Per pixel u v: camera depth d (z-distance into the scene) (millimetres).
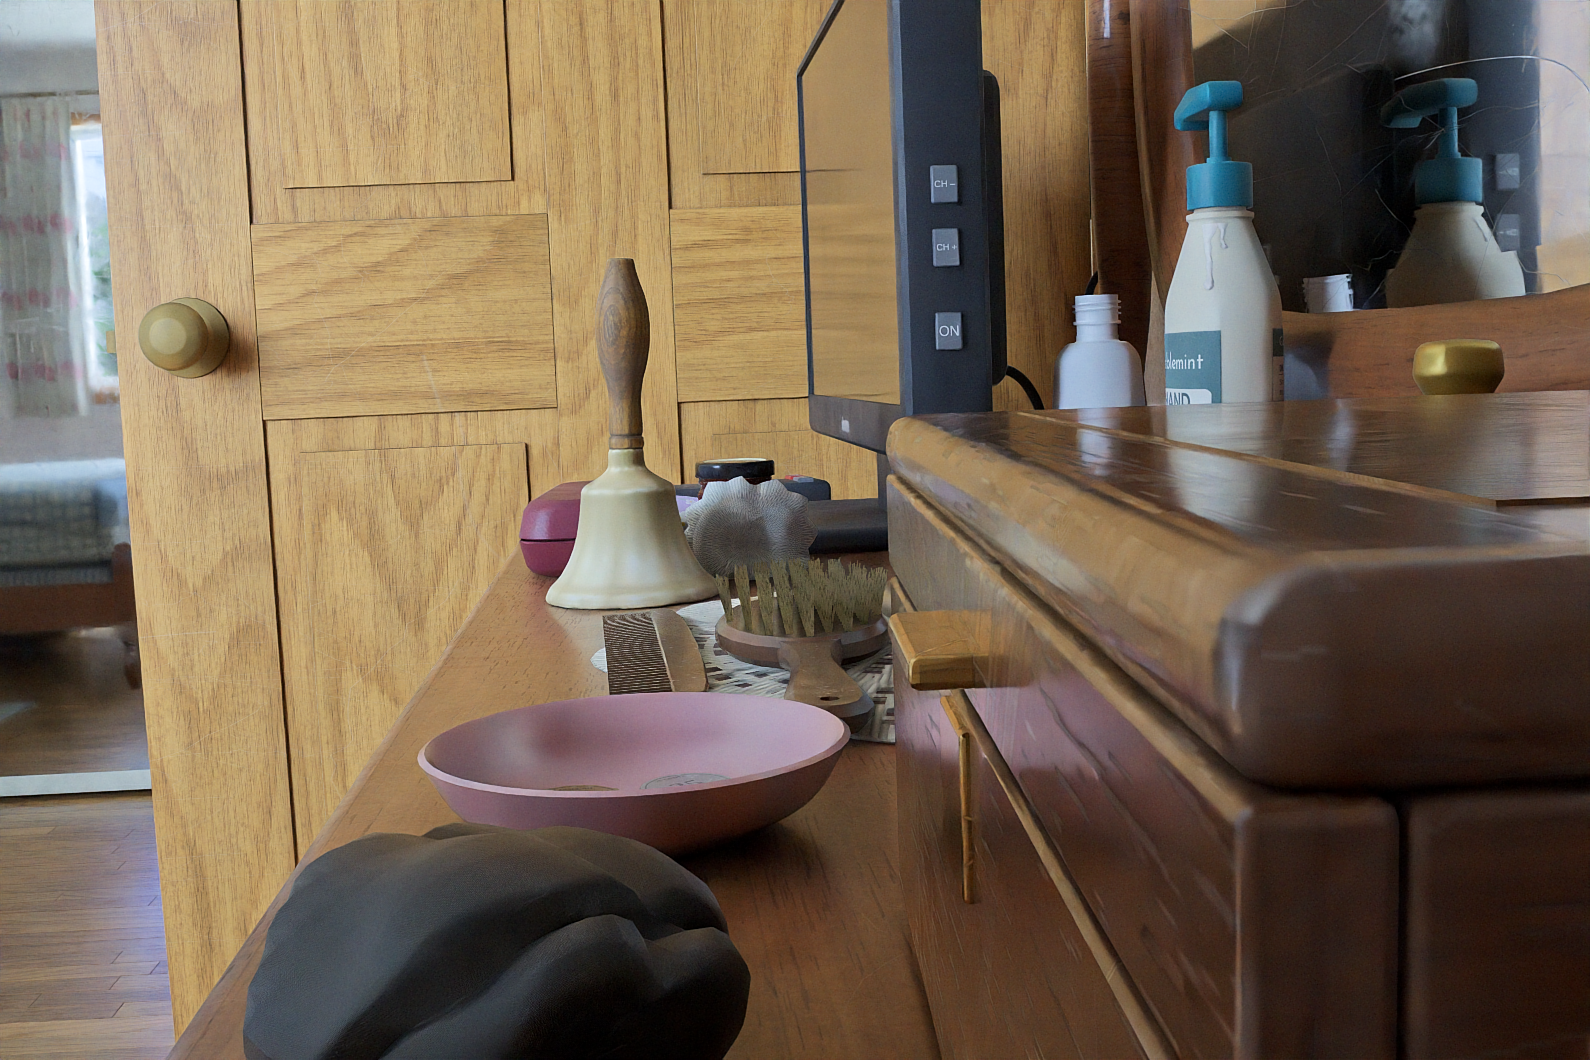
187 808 1315
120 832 3246
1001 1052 158
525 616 702
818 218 1090
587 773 399
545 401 1310
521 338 1303
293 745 1322
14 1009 2311
